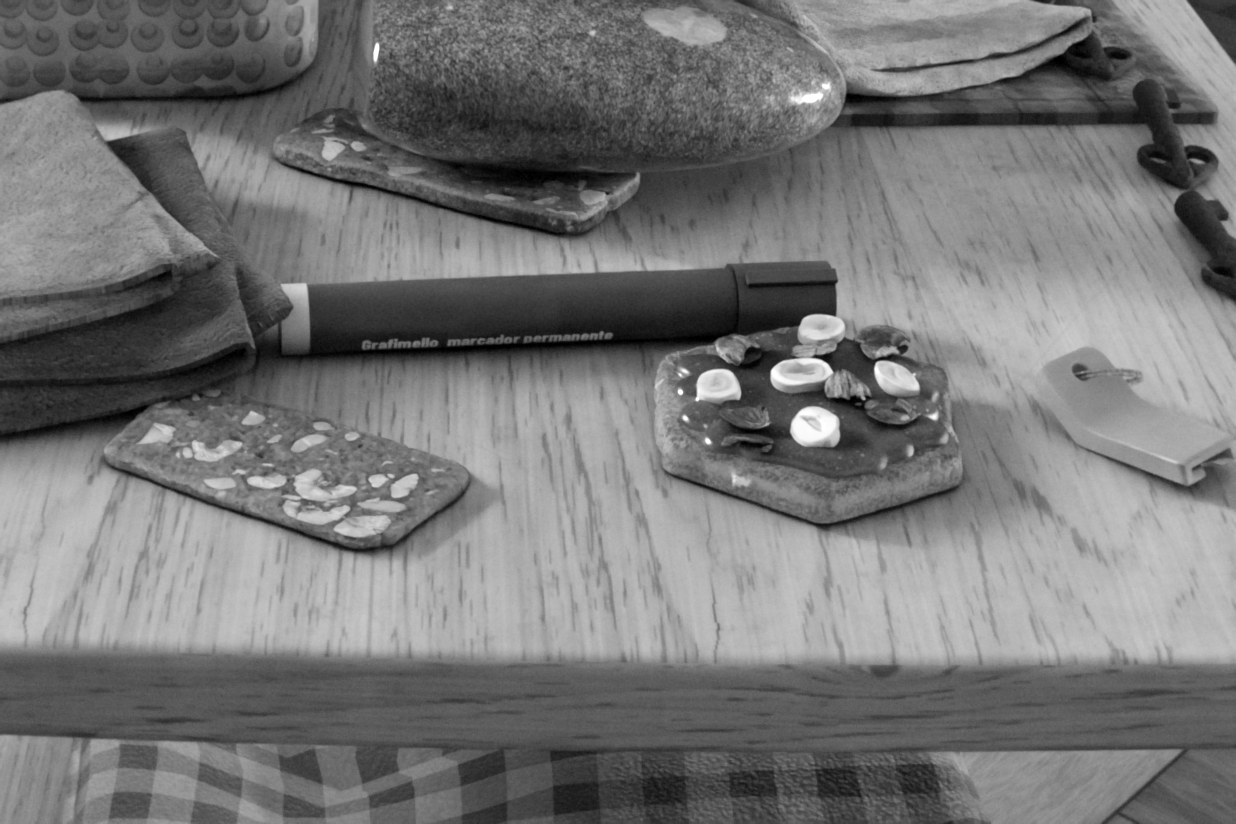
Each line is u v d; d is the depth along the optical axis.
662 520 0.528
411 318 0.580
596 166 0.650
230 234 0.606
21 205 0.594
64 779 1.058
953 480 0.543
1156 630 0.501
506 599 0.498
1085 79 0.765
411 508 0.519
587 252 0.642
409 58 0.634
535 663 0.482
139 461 0.529
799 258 0.646
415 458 0.537
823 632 0.494
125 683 0.478
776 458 0.533
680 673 0.484
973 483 0.549
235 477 0.525
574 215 0.646
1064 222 0.677
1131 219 0.682
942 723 0.494
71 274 0.562
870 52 0.745
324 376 0.576
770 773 0.745
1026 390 0.590
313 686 0.481
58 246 0.574
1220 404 0.589
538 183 0.663
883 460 0.534
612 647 0.486
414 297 0.581
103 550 0.505
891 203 0.681
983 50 0.757
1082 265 0.654
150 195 0.609
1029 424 0.575
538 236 0.649
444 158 0.648
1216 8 2.504
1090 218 0.681
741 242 0.653
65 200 0.597
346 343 0.579
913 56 0.746
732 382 0.554
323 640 0.482
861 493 0.529
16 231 0.581
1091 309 0.630
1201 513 0.543
